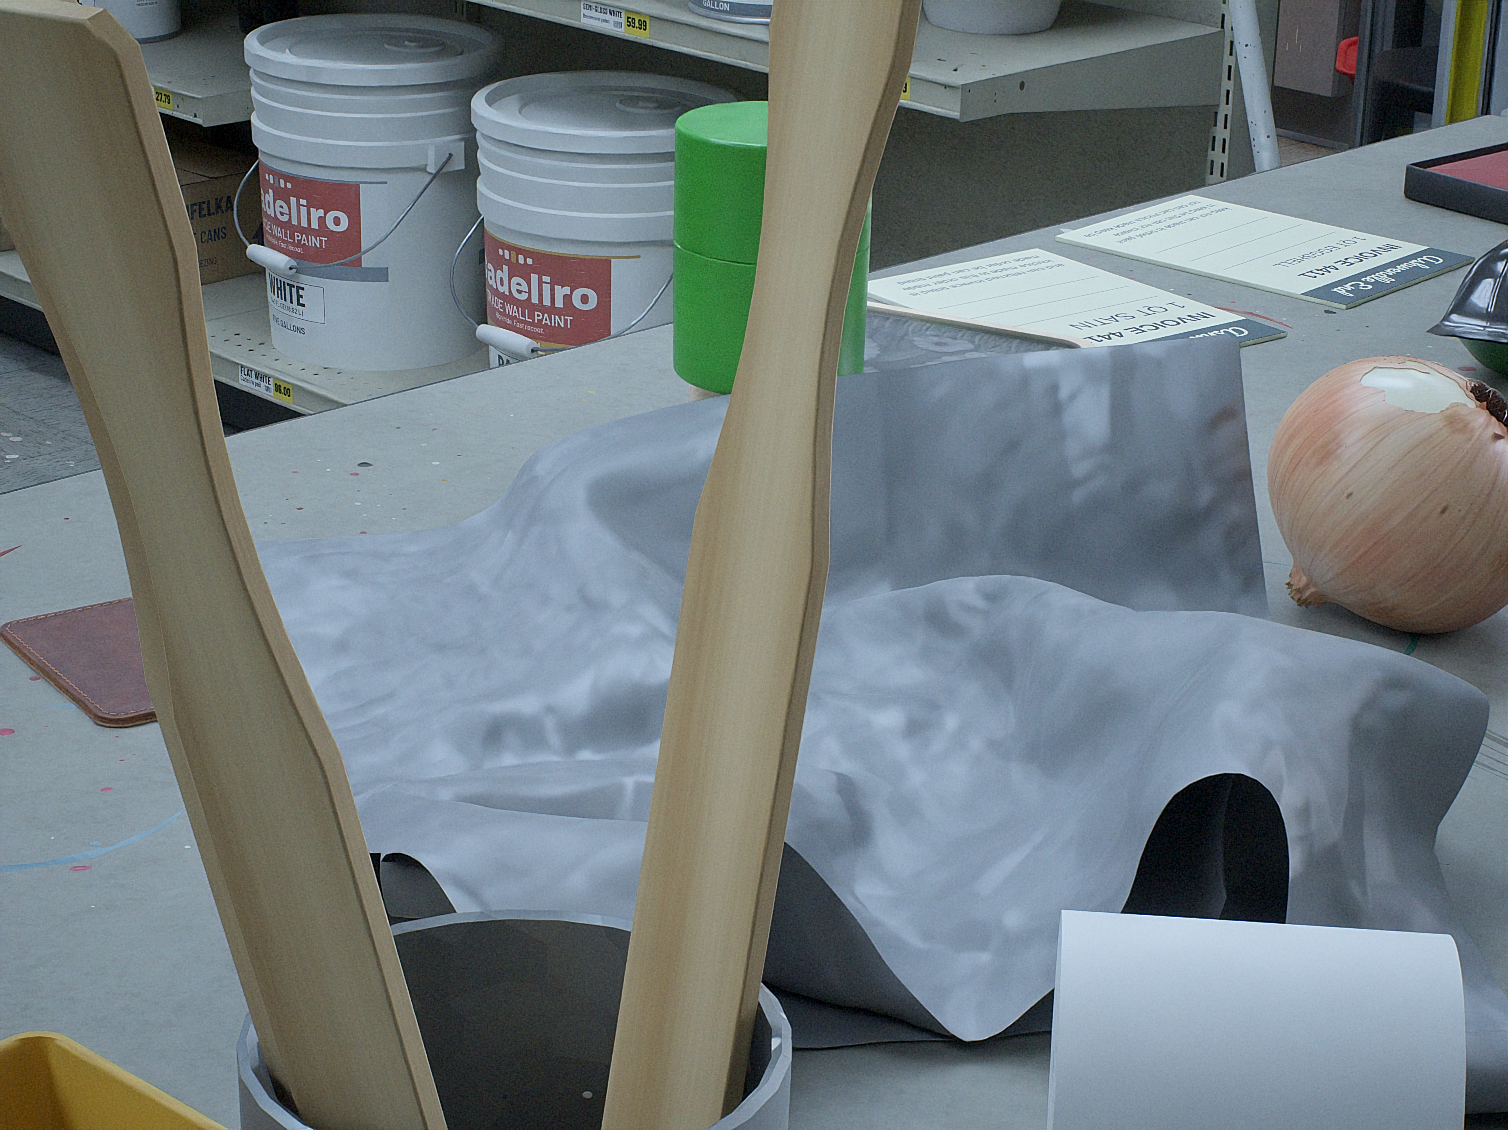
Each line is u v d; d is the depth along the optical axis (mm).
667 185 3478
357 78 3713
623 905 717
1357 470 969
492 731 893
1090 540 1015
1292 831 755
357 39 3916
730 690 499
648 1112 519
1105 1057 646
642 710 895
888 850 844
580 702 896
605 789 808
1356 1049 644
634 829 739
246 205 4193
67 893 820
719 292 1038
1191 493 1012
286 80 3756
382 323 3837
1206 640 828
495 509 1041
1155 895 805
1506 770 912
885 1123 725
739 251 1030
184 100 3976
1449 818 881
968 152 3643
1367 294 1353
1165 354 1022
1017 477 1018
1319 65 5450
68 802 870
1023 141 3581
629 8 3357
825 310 478
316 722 422
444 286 3854
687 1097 512
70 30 372
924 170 3698
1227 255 1405
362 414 1181
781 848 497
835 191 475
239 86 3997
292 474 1119
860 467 1024
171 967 785
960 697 913
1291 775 761
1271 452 1005
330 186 3777
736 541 496
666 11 3343
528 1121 543
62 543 1051
